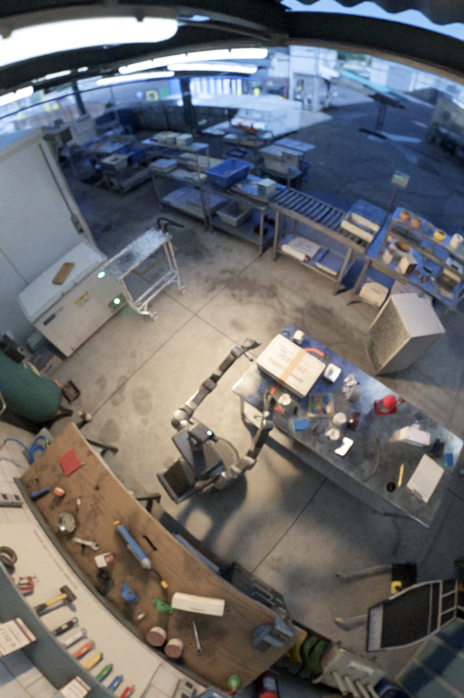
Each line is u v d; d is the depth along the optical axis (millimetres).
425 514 1249
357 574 1675
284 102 6550
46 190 2232
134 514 1392
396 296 2232
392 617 977
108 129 7440
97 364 2963
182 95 3255
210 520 2068
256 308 3281
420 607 969
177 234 4173
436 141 7940
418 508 1280
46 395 2202
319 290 3399
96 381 2846
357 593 1568
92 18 264
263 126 4112
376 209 4355
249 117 5776
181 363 2930
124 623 939
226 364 1689
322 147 6380
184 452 1346
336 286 3205
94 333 3205
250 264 3706
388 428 1600
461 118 6420
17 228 2194
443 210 4668
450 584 1008
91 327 3068
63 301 2529
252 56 849
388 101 6902
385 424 1618
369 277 3197
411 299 2209
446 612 881
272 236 3691
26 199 2100
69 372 2917
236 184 3221
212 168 3263
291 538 1940
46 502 1392
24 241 2349
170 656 814
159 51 972
